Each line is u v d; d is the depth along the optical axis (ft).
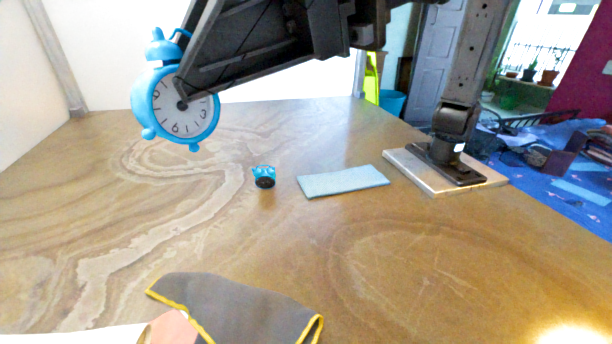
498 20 1.326
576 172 4.150
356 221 1.491
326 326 0.989
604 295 1.131
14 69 2.071
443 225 1.482
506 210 1.612
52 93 2.486
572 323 1.023
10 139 1.938
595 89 6.407
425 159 1.975
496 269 1.233
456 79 1.564
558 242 1.393
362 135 2.541
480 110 1.638
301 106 3.264
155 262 1.216
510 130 4.791
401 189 1.775
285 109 3.148
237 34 0.441
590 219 3.178
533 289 1.147
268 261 1.238
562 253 1.328
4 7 2.062
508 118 5.847
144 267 1.191
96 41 2.628
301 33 0.459
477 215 1.564
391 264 1.242
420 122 9.776
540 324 1.017
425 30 7.954
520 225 1.499
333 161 2.083
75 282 1.118
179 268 1.191
